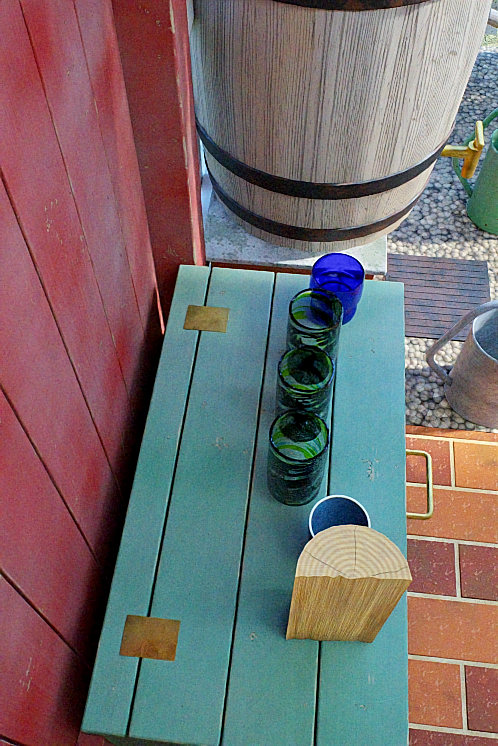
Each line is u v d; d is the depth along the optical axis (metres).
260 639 0.913
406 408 1.616
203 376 1.128
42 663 0.837
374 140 1.135
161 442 1.066
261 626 0.922
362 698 0.875
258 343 1.162
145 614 0.931
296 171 1.197
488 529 1.461
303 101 1.073
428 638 1.346
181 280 1.235
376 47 0.998
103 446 1.031
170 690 0.880
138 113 1.013
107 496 1.077
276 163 1.193
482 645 1.339
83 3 0.773
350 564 0.699
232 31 1.039
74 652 0.995
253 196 1.299
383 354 1.150
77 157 0.798
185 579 0.955
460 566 1.420
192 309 1.199
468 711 1.277
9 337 0.654
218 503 1.013
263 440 1.067
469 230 1.911
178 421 1.085
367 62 1.015
